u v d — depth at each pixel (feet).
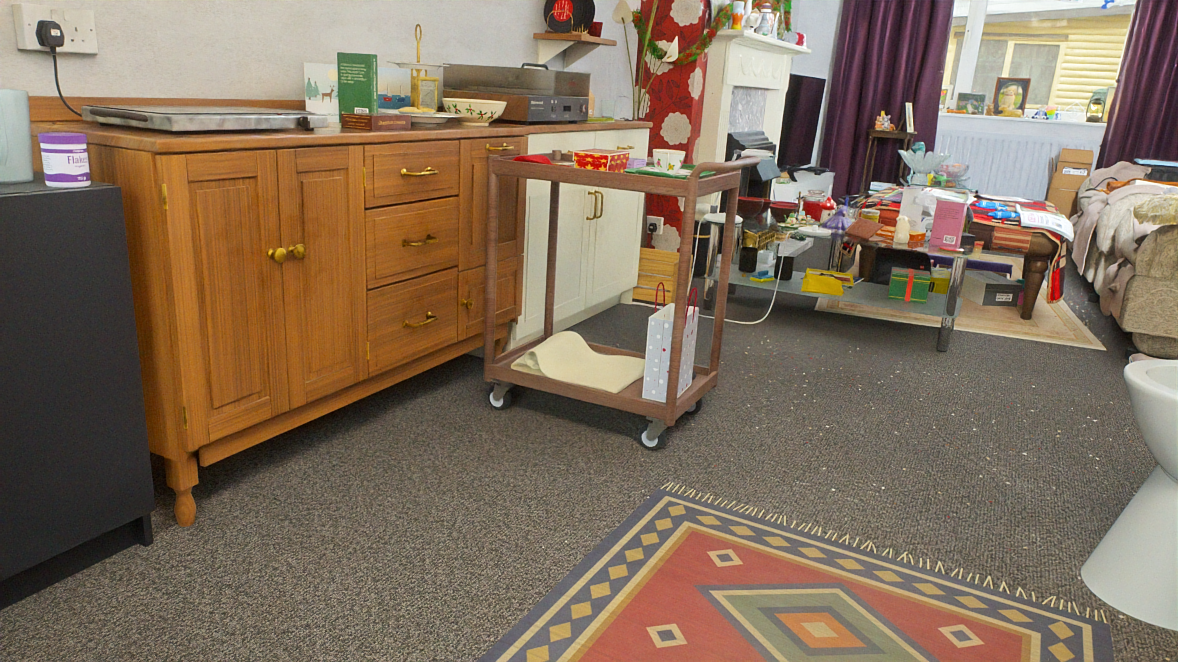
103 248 4.695
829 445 7.646
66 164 4.509
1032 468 7.425
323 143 5.868
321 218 6.005
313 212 5.924
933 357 10.512
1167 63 18.498
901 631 4.992
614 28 12.769
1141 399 5.134
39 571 4.864
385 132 6.433
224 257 5.308
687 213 6.517
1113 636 5.098
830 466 7.211
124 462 5.068
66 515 4.794
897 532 6.173
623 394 7.439
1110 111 19.444
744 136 15.409
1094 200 16.384
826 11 21.995
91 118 5.341
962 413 8.653
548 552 5.625
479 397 8.269
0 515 4.456
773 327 11.418
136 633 4.586
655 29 12.705
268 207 5.543
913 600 5.311
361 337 6.629
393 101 7.956
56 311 4.522
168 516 5.775
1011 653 4.853
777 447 7.532
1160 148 19.248
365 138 6.237
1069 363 10.617
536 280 9.349
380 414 7.711
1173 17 18.302
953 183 18.772
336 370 6.468
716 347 7.912
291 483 6.337
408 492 6.311
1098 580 5.545
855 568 5.633
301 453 6.837
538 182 8.983
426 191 7.027
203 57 6.528
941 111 21.381
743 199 12.119
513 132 8.057
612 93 13.124
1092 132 19.938
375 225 6.516
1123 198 13.471
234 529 5.665
